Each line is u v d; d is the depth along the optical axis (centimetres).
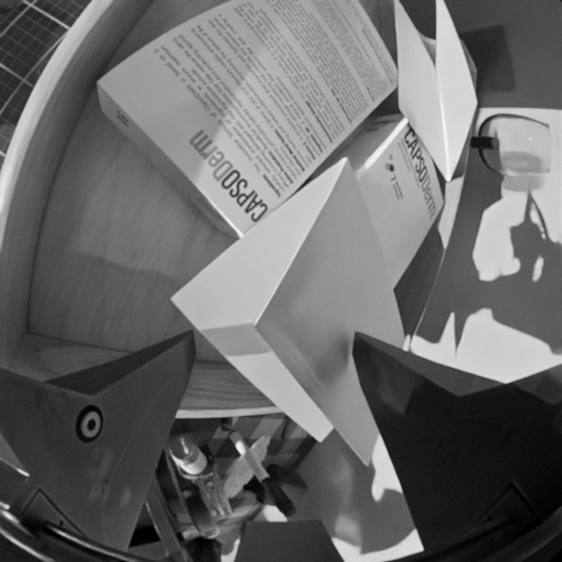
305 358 7.2
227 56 7.8
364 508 28.8
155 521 9.3
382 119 16.4
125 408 5.1
